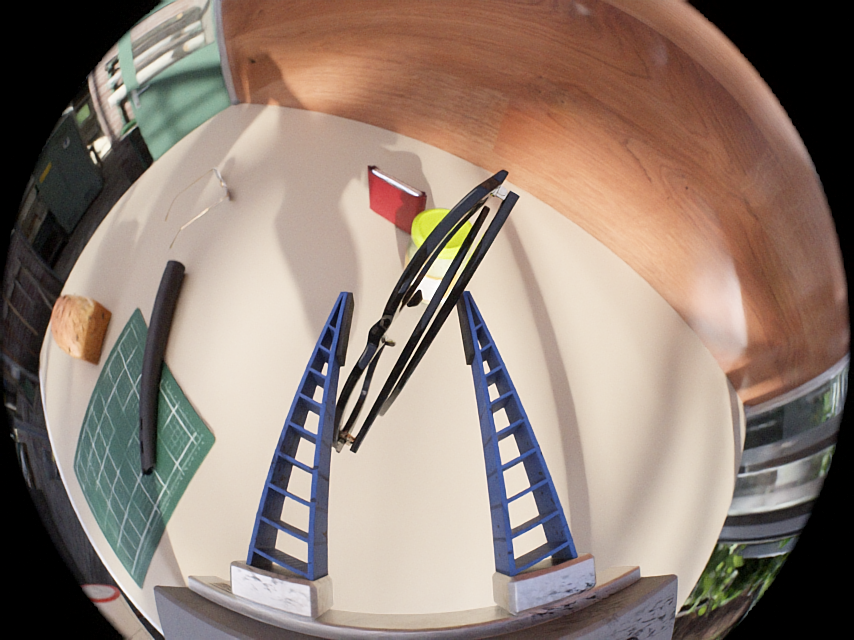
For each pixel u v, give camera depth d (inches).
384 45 11.47
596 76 7.68
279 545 8.71
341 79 15.47
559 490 10.90
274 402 11.02
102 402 8.58
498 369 3.51
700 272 12.09
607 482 11.13
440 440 11.32
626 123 8.99
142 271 12.24
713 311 12.91
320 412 3.00
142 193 15.02
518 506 10.53
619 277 15.93
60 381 7.26
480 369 3.50
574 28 5.59
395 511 10.05
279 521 2.32
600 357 13.56
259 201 14.91
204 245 13.39
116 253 12.42
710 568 14.14
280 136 17.93
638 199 12.31
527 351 13.17
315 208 14.96
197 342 11.37
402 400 11.75
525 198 17.25
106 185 58.63
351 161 16.86
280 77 16.56
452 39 9.67
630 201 12.84
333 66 14.32
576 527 10.21
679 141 7.33
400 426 11.36
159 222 13.81
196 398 10.42
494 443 2.85
